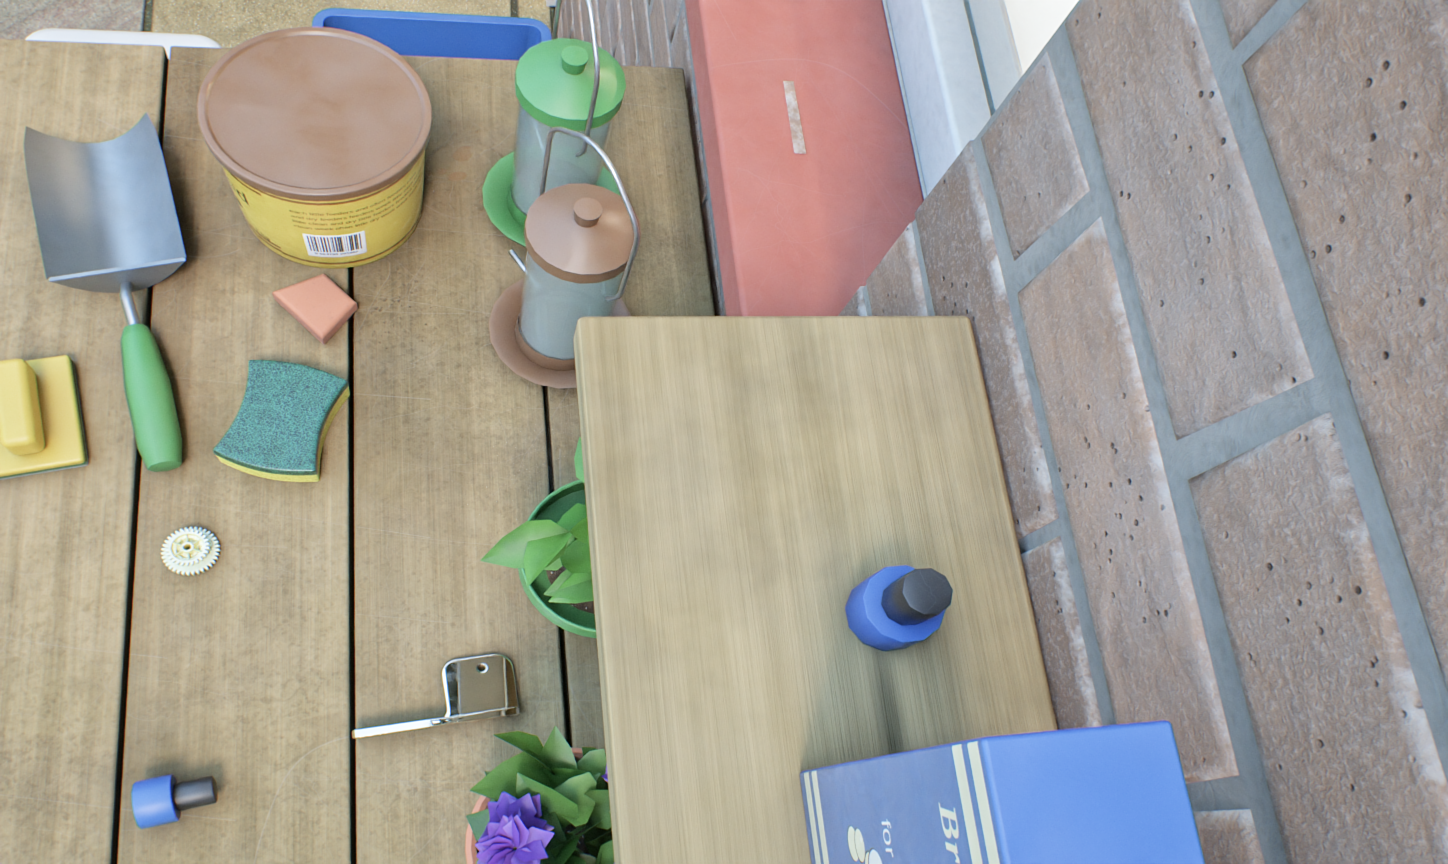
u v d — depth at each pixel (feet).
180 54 3.135
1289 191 1.055
